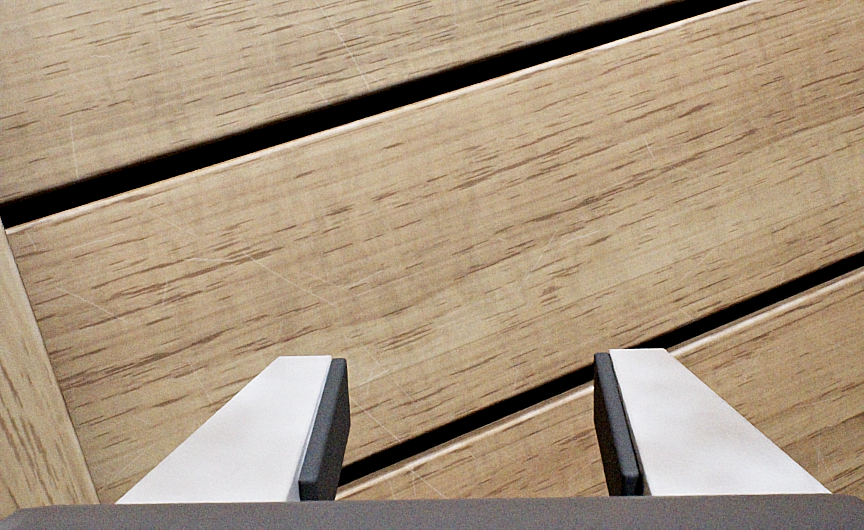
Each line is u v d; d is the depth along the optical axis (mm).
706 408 137
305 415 140
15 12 327
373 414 364
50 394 288
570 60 388
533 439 384
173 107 342
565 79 388
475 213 376
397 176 367
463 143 375
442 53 372
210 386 346
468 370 376
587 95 391
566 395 390
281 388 148
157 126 341
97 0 335
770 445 127
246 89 350
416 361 369
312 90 357
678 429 132
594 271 392
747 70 413
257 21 351
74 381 333
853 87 429
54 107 331
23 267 328
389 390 366
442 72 374
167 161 8132
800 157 421
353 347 362
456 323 374
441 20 372
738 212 412
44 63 330
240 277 350
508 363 381
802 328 422
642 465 125
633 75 397
